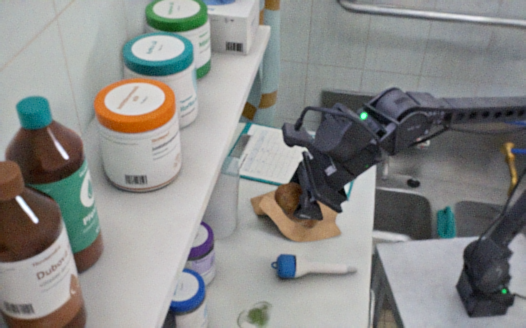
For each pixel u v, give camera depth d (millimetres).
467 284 1384
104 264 638
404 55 2069
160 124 679
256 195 1402
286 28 2088
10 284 484
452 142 2225
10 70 634
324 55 2126
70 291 527
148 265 638
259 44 1032
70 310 536
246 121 1802
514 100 1027
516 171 2089
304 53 2135
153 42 805
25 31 653
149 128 673
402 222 2381
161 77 769
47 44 703
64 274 511
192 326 1055
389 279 1464
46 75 711
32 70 678
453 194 2281
